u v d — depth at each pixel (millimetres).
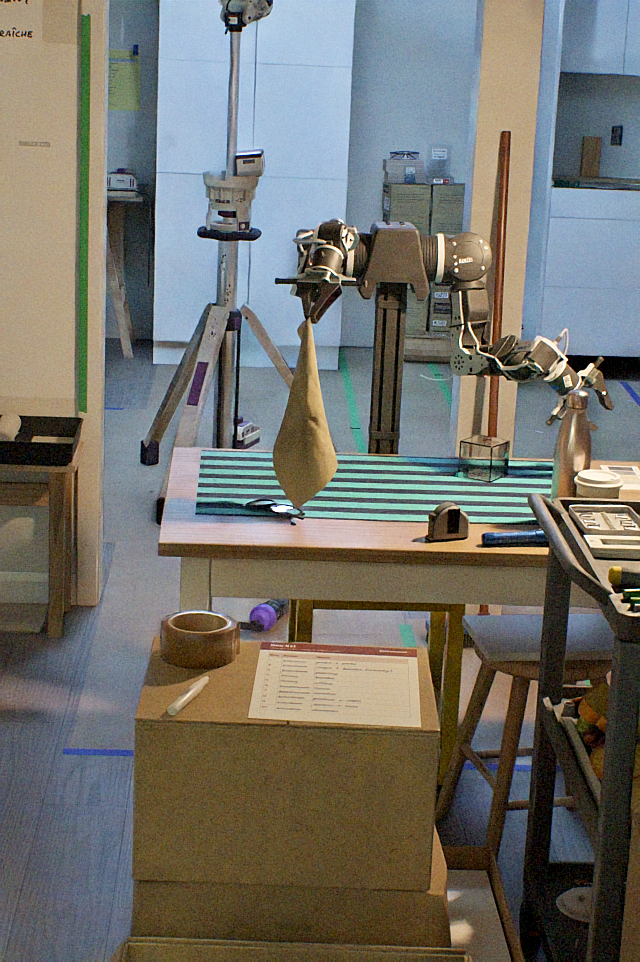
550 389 8360
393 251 3888
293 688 2416
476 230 4982
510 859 3827
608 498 3396
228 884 2355
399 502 3639
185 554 3328
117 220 8962
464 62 8827
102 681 4687
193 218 8343
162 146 8256
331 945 2225
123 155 8883
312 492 3459
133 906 2379
